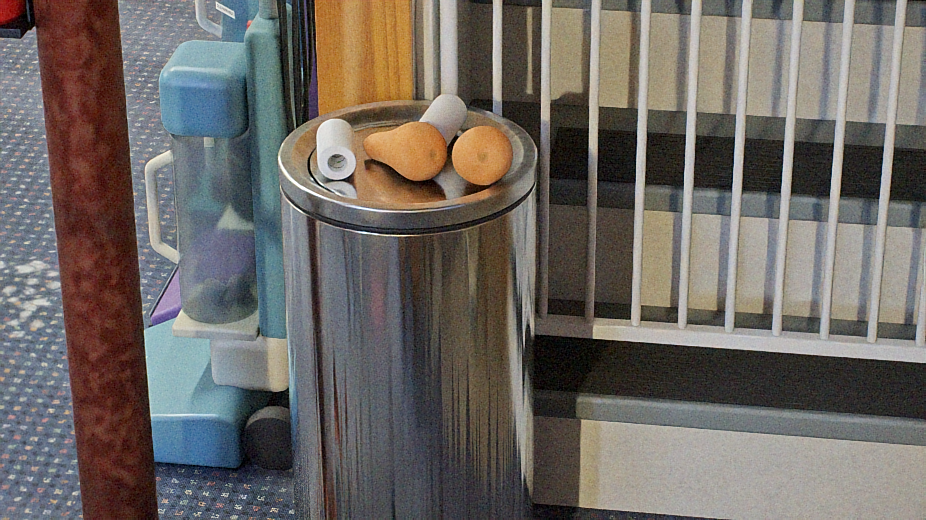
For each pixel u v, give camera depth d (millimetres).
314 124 2780
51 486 3181
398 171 2662
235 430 3181
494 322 2689
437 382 2687
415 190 2658
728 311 3016
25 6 2512
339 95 2883
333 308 2666
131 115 4262
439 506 2767
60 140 2544
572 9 3318
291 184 2646
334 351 2693
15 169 4062
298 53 3098
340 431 2741
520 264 2696
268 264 3154
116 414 2702
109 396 2688
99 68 2506
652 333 3042
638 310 3037
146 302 3638
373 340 2662
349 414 2722
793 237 3164
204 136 3083
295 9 2998
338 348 2687
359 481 2760
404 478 2743
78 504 3142
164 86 3052
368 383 2691
